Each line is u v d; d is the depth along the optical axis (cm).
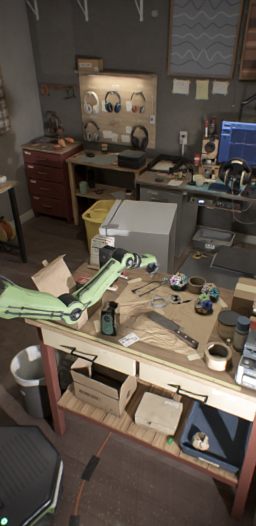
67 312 133.5
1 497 169.6
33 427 197.0
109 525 183.0
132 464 206.5
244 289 171.7
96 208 388.9
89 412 199.0
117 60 369.6
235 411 145.8
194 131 370.7
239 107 343.4
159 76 360.0
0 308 112.7
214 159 360.5
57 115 427.5
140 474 202.1
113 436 219.9
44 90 419.3
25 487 172.6
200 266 366.4
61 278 176.2
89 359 164.0
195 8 316.8
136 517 185.5
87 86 392.1
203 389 147.4
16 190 426.5
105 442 216.8
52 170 413.0
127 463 206.9
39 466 180.2
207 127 343.6
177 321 170.0
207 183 340.2
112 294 187.2
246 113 343.4
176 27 329.2
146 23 343.3
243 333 149.3
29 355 231.1
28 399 220.6
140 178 354.9
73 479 200.4
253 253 362.6
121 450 213.0
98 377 217.3
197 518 185.1
